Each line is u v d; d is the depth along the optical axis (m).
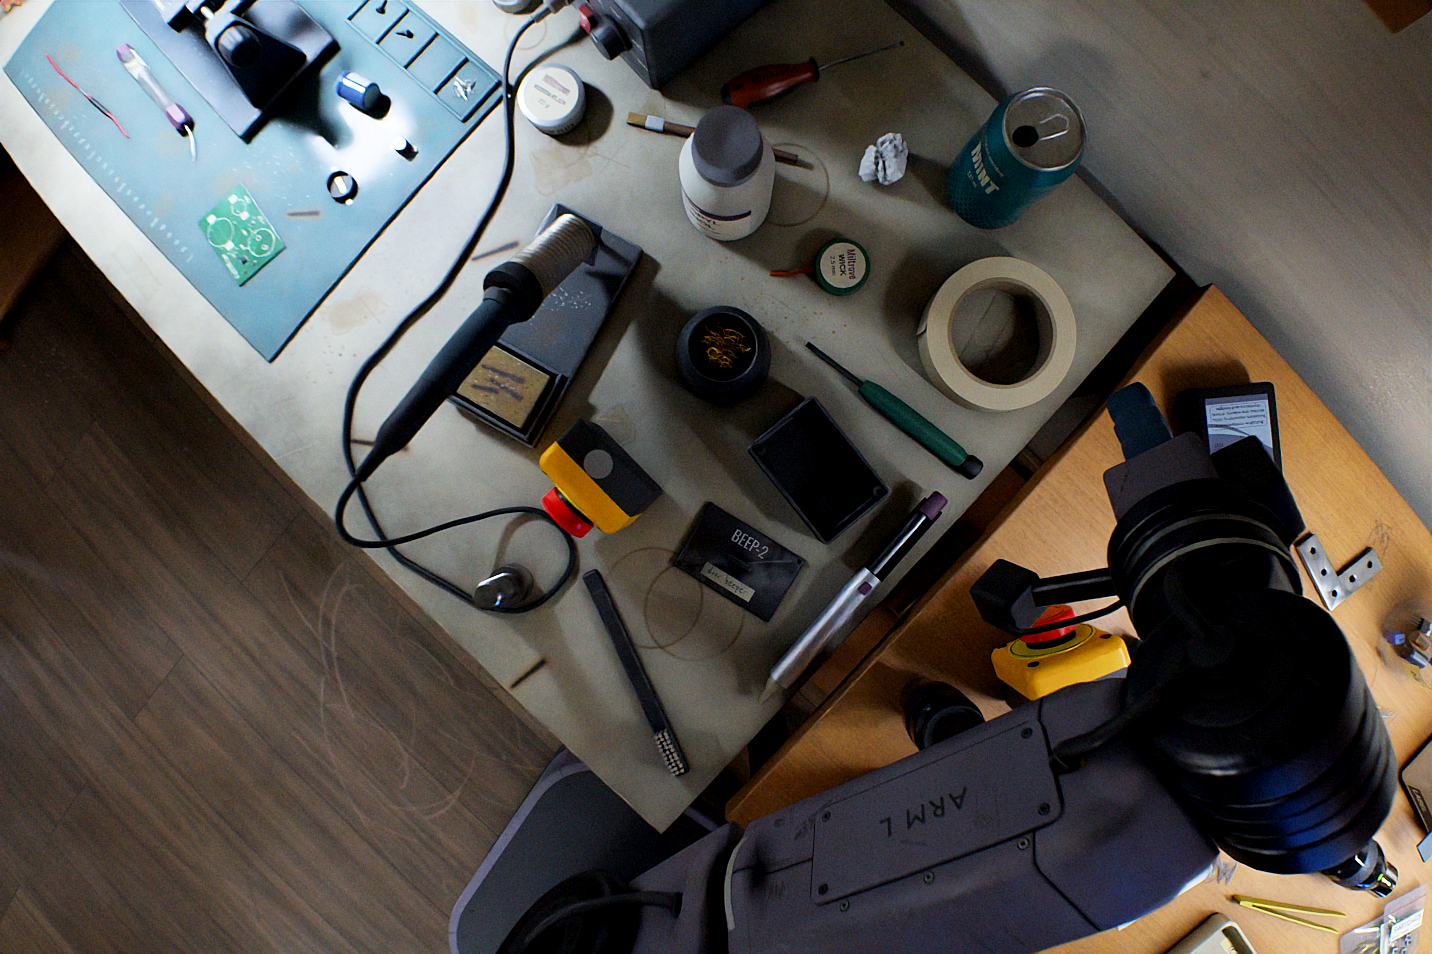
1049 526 0.538
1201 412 0.511
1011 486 1.135
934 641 0.539
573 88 0.542
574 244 0.494
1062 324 0.532
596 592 0.554
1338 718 0.179
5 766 1.317
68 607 1.314
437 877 1.307
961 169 0.512
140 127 0.562
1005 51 0.539
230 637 1.310
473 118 0.559
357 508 0.563
